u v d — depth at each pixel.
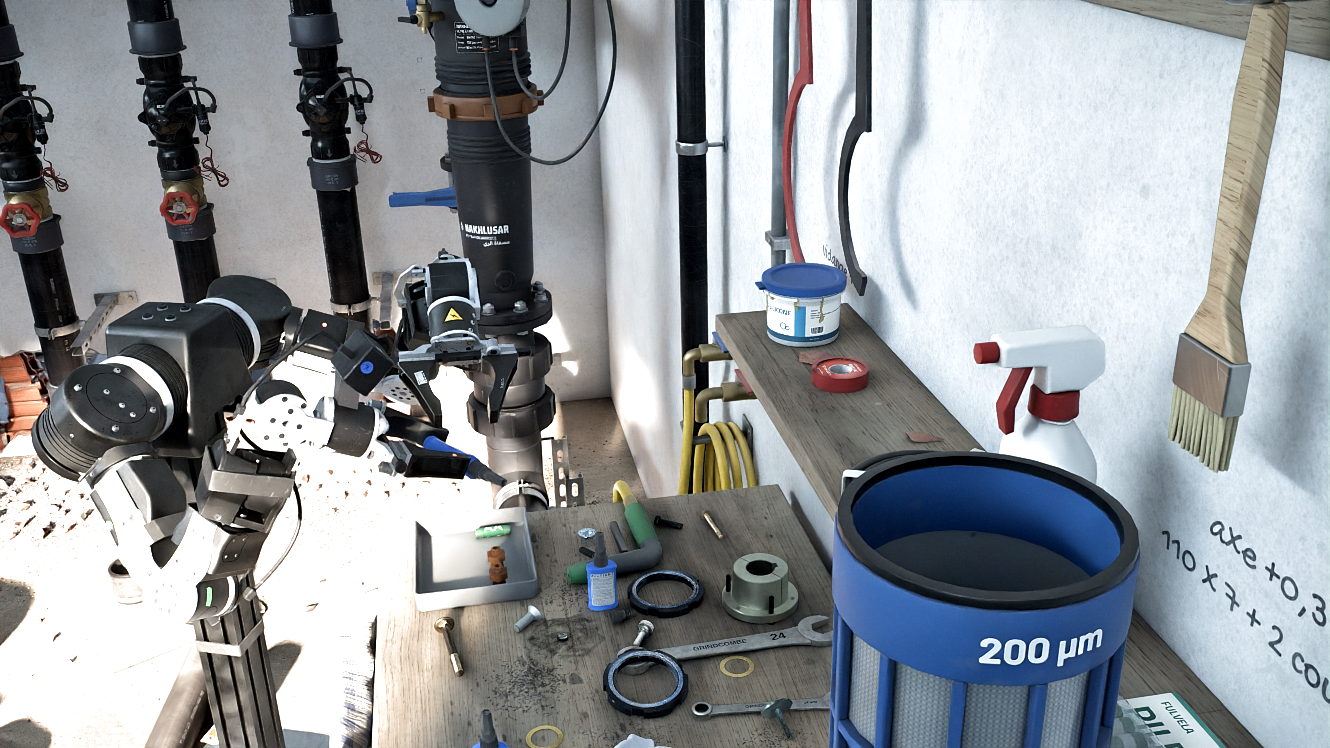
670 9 2.496
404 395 1.653
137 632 2.980
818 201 1.625
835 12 1.483
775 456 1.989
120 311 3.754
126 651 2.911
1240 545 0.793
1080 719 0.516
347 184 3.483
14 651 2.928
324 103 3.338
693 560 1.708
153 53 3.236
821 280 1.412
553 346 4.064
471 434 3.935
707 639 1.540
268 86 3.580
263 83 3.575
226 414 3.706
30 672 2.852
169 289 3.756
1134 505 0.916
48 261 3.419
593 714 1.414
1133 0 0.818
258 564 3.256
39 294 3.441
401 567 1.709
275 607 3.071
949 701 0.504
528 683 1.468
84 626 3.005
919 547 0.601
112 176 3.597
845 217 1.338
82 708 2.728
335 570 3.220
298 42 3.314
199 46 3.504
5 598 3.135
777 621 1.572
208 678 1.630
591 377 4.134
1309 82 0.690
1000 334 0.824
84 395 1.292
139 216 3.655
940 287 1.244
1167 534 0.875
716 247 2.280
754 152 1.934
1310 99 0.690
